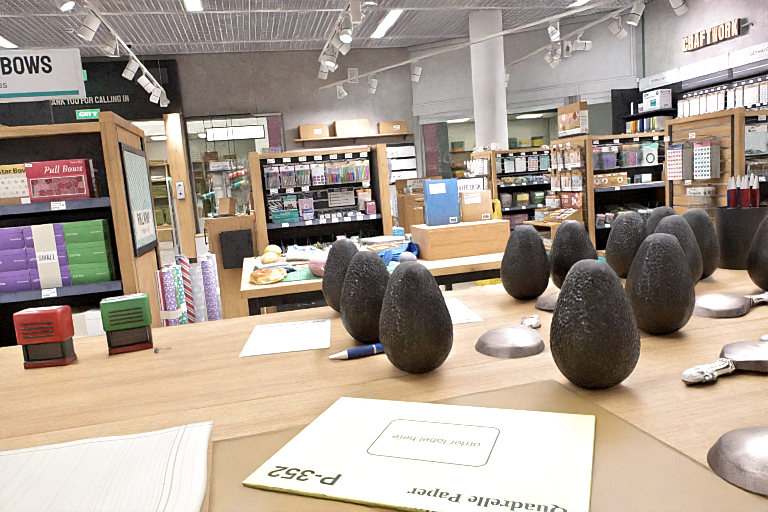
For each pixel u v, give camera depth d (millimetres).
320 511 313
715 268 806
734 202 876
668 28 8472
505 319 692
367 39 9731
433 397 464
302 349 631
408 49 10469
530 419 400
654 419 392
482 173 7033
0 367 660
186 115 9750
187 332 759
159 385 550
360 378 524
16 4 6714
